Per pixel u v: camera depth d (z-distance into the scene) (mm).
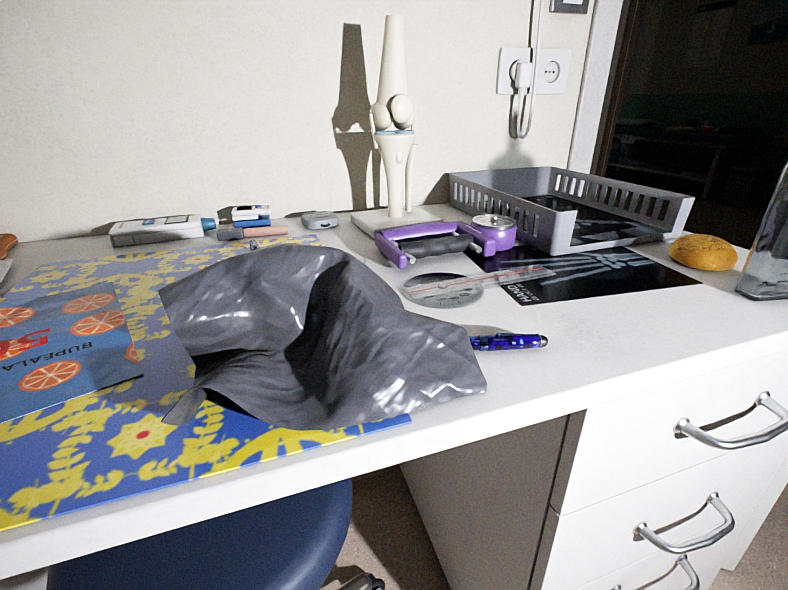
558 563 472
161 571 412
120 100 613
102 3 562
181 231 644
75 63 579
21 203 626
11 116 580
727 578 878
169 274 514
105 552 429
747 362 420
